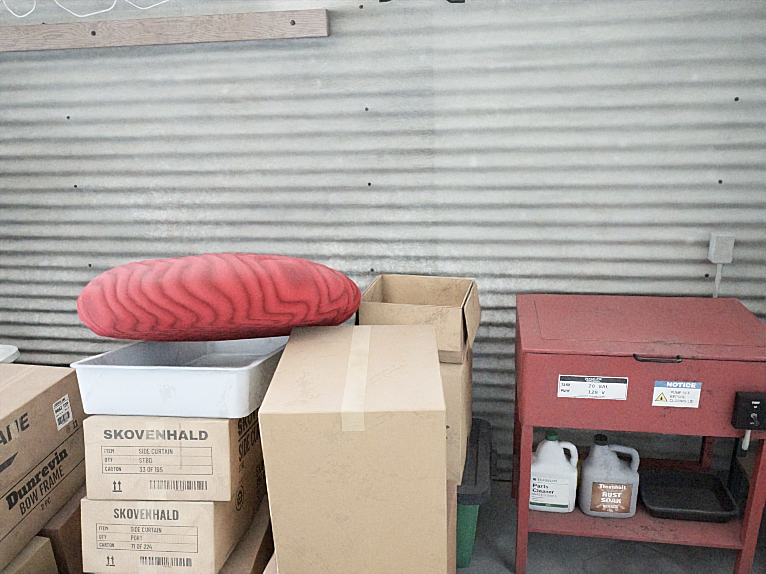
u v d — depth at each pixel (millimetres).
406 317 1950
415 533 1392
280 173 2356
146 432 1558
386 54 2146
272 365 1750
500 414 2538
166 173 2429
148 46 2274
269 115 2278
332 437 1313
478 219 2278
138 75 2308
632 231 2216
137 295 1465
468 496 2009
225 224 2467
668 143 2085
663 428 1853
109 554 1594
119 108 2377
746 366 1748
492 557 2233
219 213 2453
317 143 2290
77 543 2154
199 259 1510
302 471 1343
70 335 2753
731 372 1761
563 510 2123
